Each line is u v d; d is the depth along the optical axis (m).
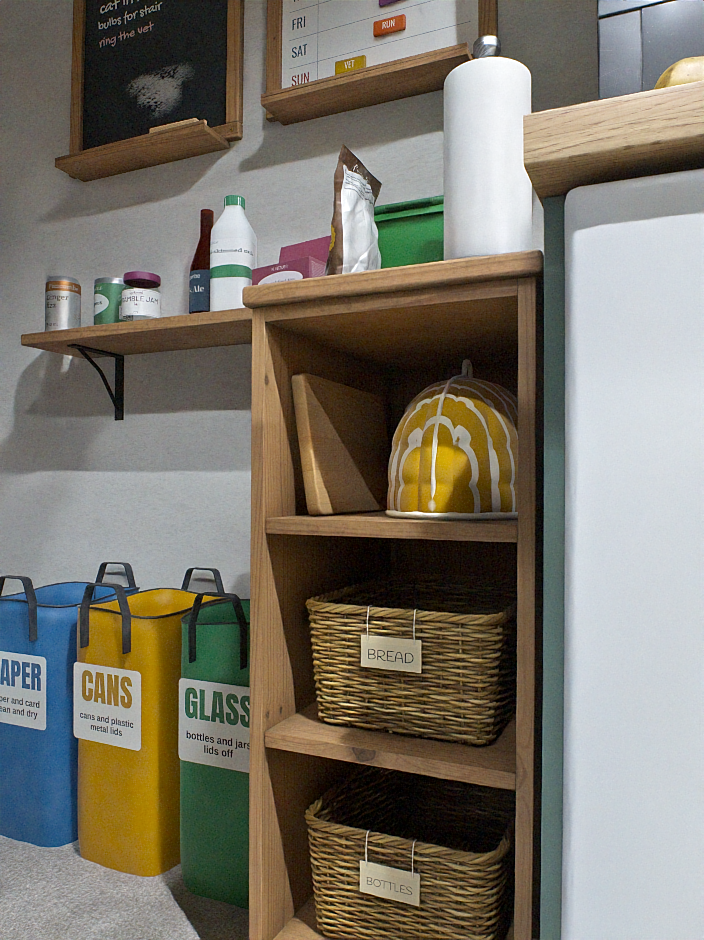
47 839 1.207
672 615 0.505
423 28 1.217
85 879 1.110
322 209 1.302
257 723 0.829
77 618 1.195
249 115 1.370
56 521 1.562
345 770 1.039
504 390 0.891
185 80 1.425
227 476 1.379
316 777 0.953
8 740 1.237
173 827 1.147
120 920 1.005
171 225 1.443
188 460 1.418
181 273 1.431
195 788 1.073
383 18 1.248
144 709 1.122
